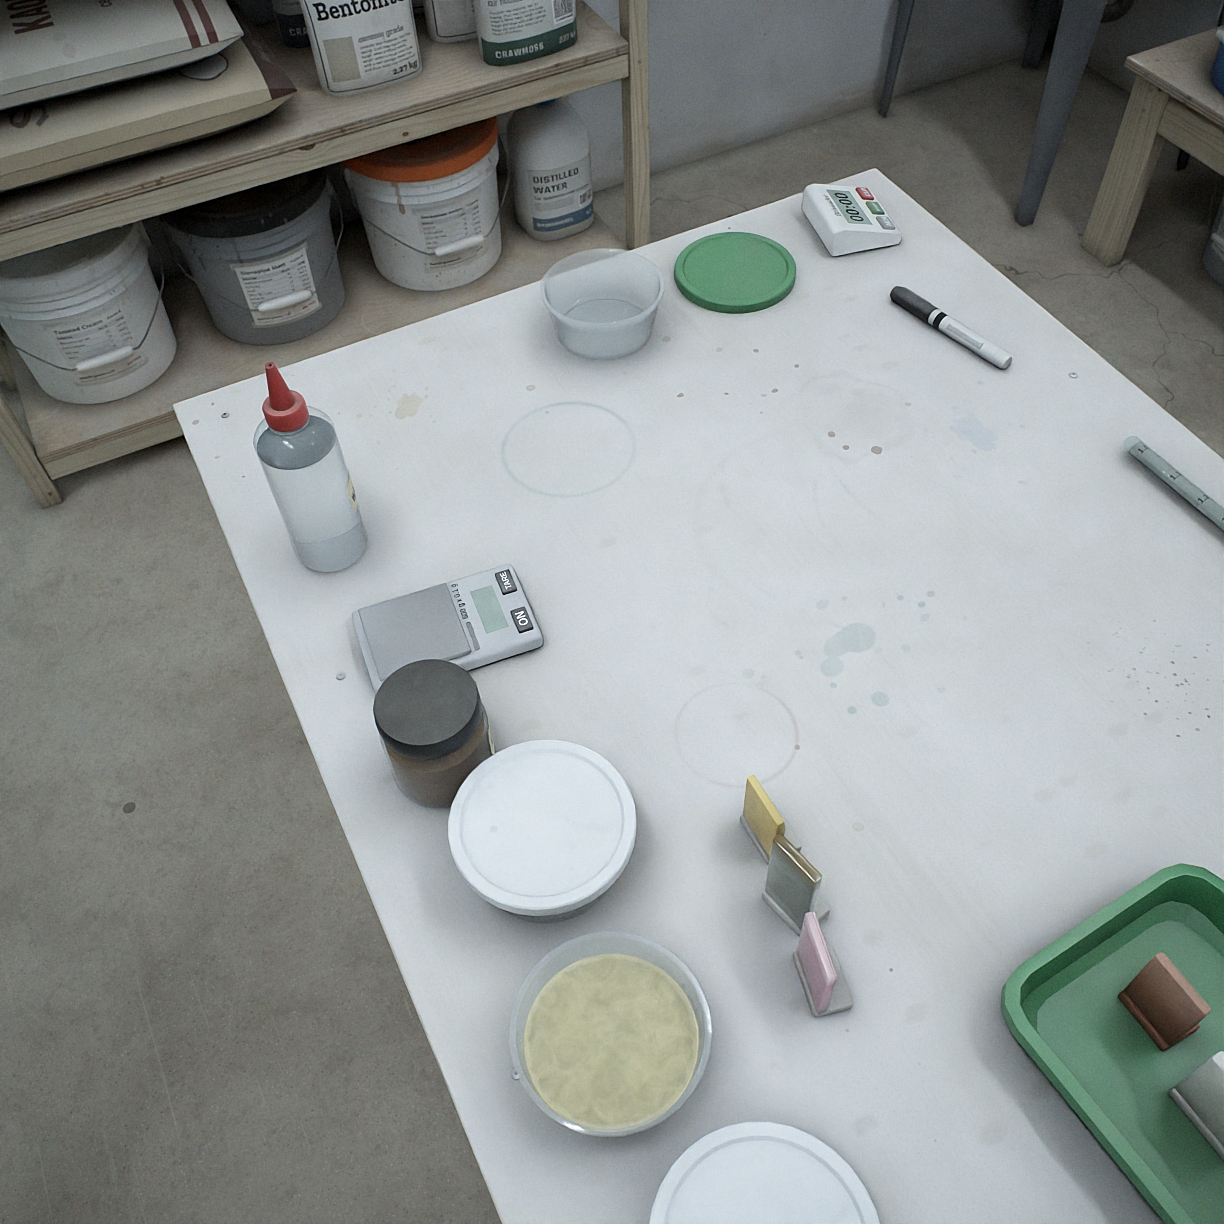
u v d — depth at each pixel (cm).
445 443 101.9
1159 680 84.3
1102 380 103.9
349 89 196.5
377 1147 147.6
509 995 71.9
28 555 211.4
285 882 170.3
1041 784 79.5
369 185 217.4
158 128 180.1
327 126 191.6
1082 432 100.0
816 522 94.7
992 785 79.6
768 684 85.3
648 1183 65.1
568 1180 65.3
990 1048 68.9
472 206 223.6
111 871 172.4
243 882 170.5
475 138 217.3
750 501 96.4
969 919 73.8
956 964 72.1
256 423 104.3
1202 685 83.9
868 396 103.7
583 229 245.3
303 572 93.4
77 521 216.1
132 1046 156.5
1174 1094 66.0
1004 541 92.8
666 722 83.6
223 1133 149.3
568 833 72.7
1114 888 74.7
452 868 77.2
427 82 199.2
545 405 104.4
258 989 160.7
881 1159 65.4
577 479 98.7
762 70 273.0
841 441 100.3
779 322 110.3
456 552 94.1
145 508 217.5
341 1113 150.3
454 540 94.9
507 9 194.6
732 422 102.2
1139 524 93.4
